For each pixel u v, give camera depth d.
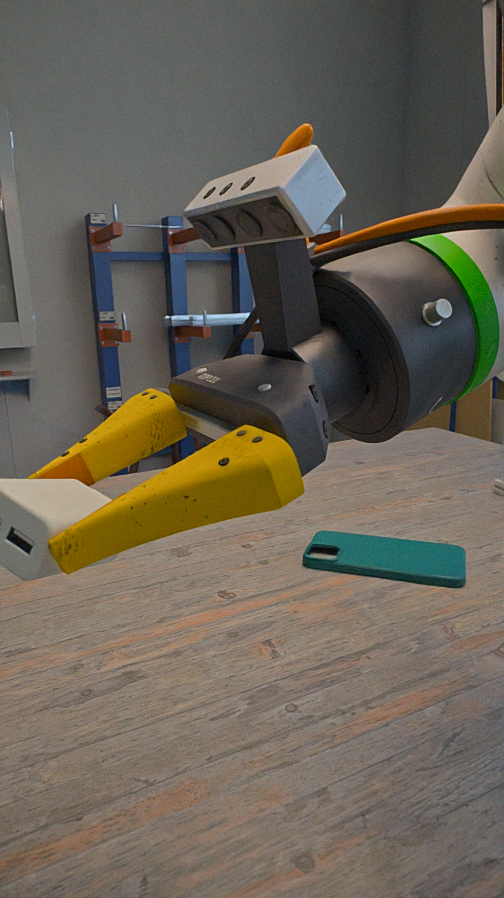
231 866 0.283
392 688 0.408
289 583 0.561
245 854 0.289
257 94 2.929
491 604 0.514
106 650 0.461
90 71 2.563
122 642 0.472
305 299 0.271
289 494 0.214
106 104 2.623
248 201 0.235
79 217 2.678
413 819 0.306
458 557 0.584
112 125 2.654
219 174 2.932
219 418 0.274
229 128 2.903
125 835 0.301
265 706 0.394
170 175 2.823
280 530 0.689
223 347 3.158
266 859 0.286
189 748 0.359
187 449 3.033
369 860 0.285
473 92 2.916
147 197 2.796
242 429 0.232
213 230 0.275
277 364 0.272
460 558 0.582
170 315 2.875
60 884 0.277
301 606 0.519
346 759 0.347
